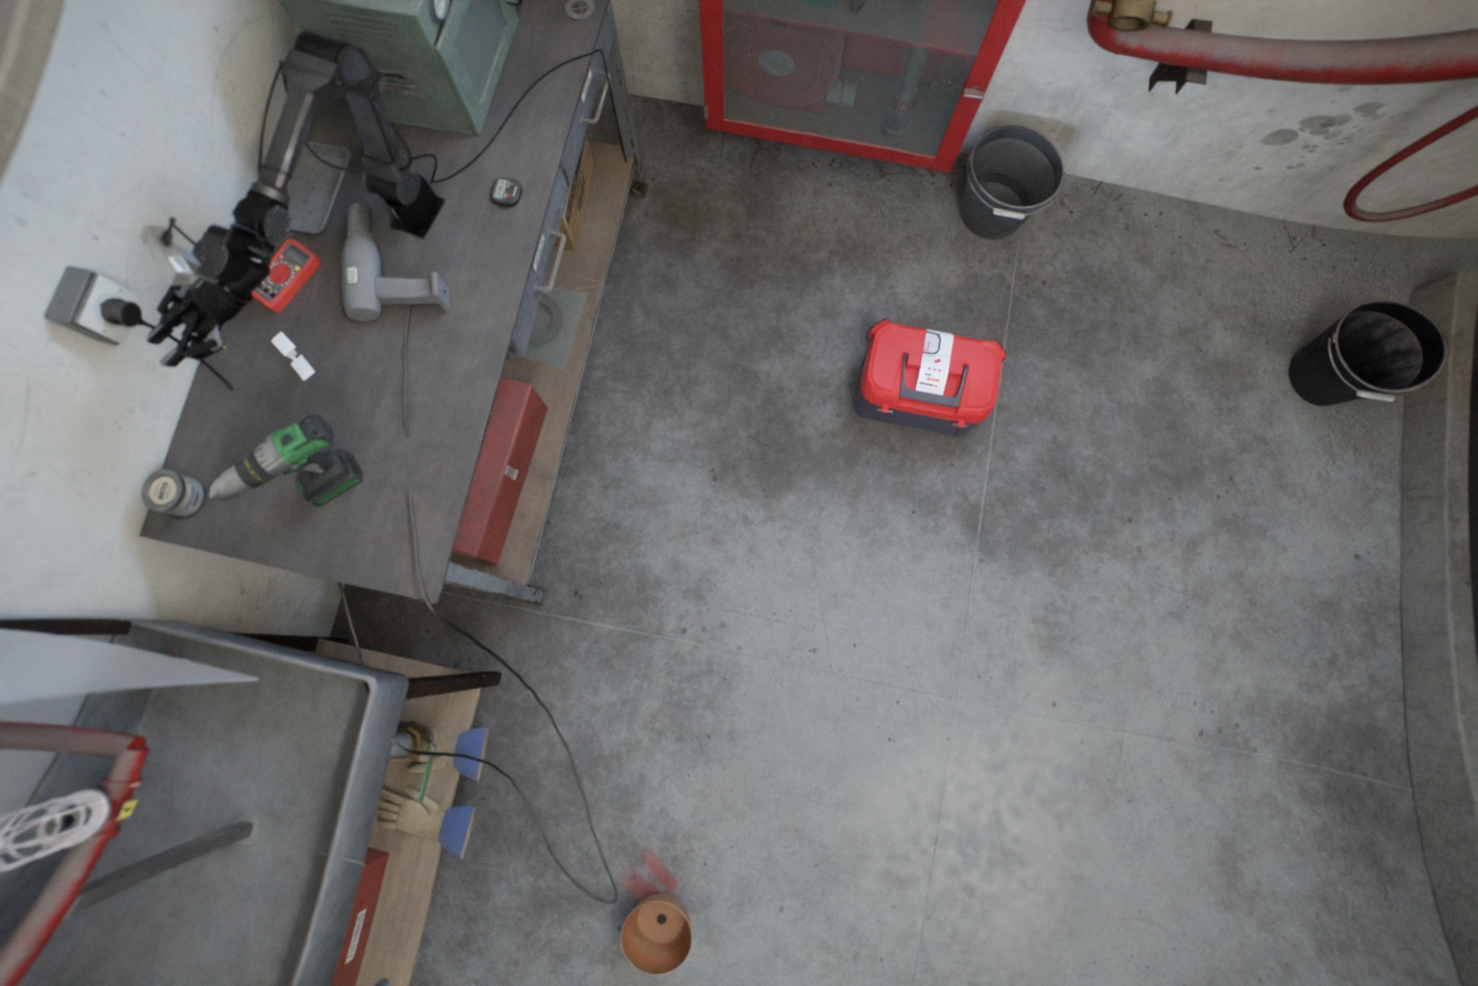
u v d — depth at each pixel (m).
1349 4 1.829
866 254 2.487
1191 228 2.515
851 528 2.299
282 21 1.544
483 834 2.115
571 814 2.128
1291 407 2.386
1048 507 2.315
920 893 2.088
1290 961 2.058
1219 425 2.372
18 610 1.249
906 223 2.510
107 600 1.392
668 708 2.189
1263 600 2.259
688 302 2.449
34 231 1.162
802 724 2.181
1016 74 2.184
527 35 1.654
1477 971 2.037
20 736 1.122
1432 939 2.082
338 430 1.465
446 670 2.038
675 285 2.461
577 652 2.220
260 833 1.447
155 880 1.431
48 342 1.200
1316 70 1.790
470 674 1.987
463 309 1.518
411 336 1.506
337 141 1.598
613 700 2.192
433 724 2.009
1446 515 2.186
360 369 1.491
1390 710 2.194
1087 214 2.522
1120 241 2.502
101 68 1.223
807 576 2.269
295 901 1.423
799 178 2.543
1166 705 2.195
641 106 2.598
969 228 2.494
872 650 2.225
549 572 2.268
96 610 1.374
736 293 2.457
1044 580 2.270
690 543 2.287
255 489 1.441
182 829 1.449
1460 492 2.197
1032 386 2.395
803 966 2.048
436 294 1.448
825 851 2.111
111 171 1.249
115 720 1.428
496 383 1.486
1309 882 2.097
